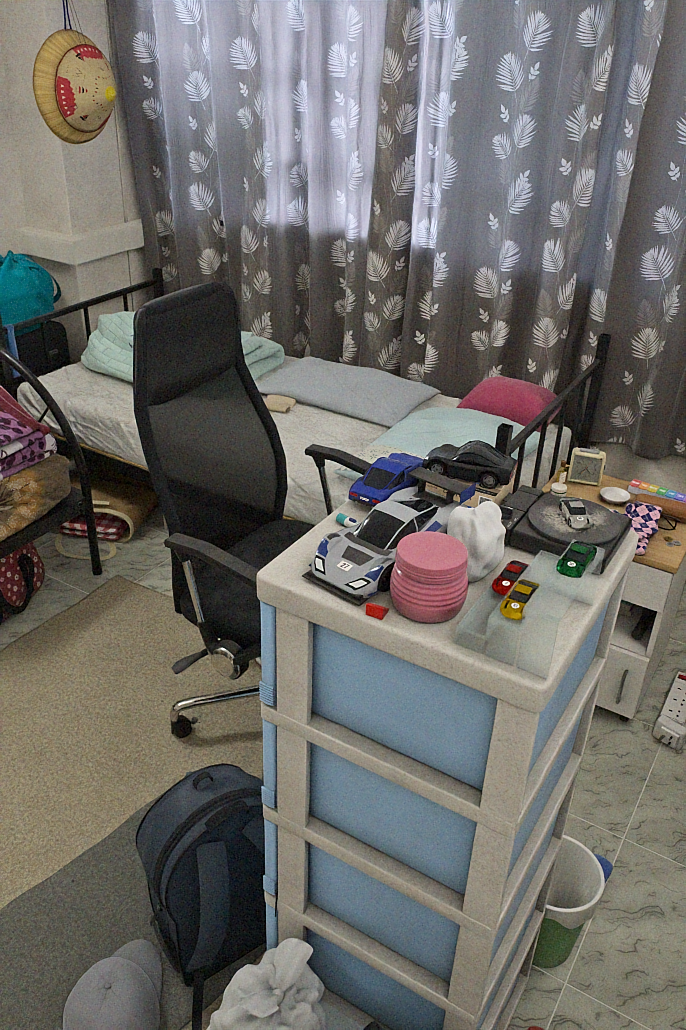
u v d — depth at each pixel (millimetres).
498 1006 1545
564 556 1032
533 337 3094
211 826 1635
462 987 1298
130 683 2615
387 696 1145
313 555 1189
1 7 3269
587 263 2949
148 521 3427
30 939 1897
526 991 1841
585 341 3038
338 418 3116
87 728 2451
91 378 3378
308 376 3258
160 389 2047
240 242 3635
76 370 3440
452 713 1095
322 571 1125
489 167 2943
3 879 2029
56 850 2101
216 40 3214
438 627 1061
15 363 2835
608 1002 1826
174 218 3688
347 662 1157
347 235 3322
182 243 3725
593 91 2624
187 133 3489
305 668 1177
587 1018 1796
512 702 1002
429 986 1351
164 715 2504
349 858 1309
